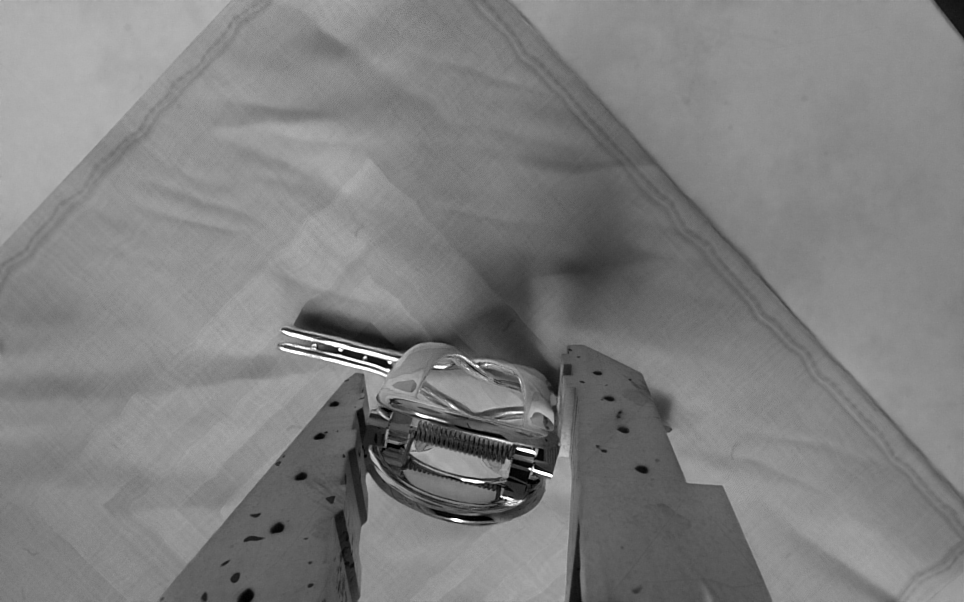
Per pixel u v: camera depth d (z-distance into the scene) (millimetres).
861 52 128
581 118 130
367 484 141
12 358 140
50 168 135
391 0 128
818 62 128
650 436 82
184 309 137
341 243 134
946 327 134
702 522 54
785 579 140
